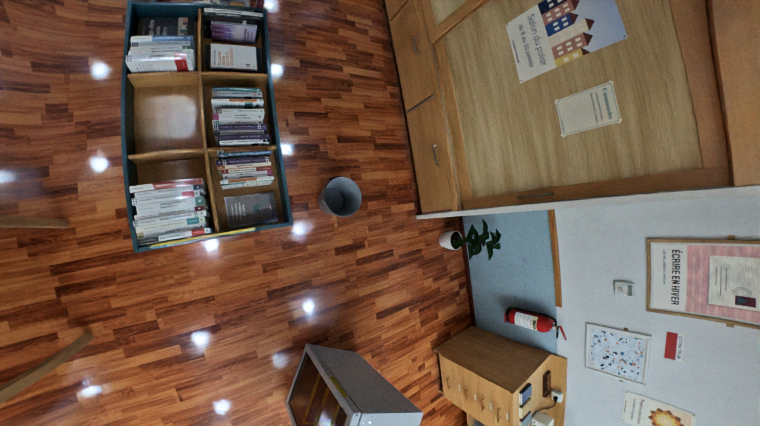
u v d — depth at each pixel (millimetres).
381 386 1412
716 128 683
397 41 2110
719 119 671
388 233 2162
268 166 886
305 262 1775
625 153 1005
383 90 2193
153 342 1247
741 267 899
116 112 1165
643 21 791
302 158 1789
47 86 950
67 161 1021
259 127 860
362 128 2064
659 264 1239
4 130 872
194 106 838
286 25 1731
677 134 805
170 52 675
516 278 2163
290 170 1740
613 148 1046
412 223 2307
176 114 805
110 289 1142
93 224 1106
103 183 1139
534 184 1433
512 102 1447
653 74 824
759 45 555
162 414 1220
